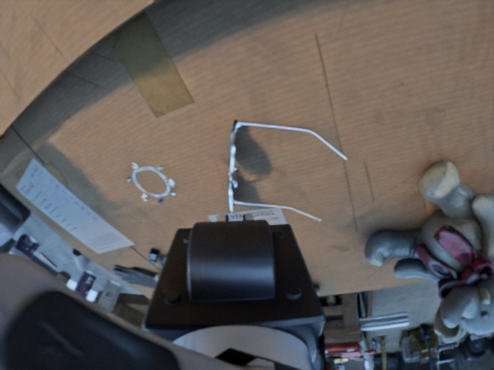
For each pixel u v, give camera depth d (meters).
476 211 0.249
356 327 0.976
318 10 0.187
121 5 0.153
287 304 0.086
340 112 0.256
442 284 0.283
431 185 0.258
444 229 0.280
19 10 0.150
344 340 0.951
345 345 0.939
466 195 0.260
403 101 0.232
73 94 0.276
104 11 0.156
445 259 0.289
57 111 0.298
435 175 0.254
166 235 0.489
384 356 3.877
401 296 2.645
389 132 0.262
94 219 0.496
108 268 0.706
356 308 1.045
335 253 0.452
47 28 0.166
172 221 0.448
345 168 0.309
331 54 0.214
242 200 0.379
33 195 0.477
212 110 0.277
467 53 0.179
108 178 0.388
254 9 0.194
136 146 0.330
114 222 0.489
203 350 0.067
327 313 1.102
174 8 0.198
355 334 0.947
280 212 0.387
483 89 0.198
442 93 0.215
